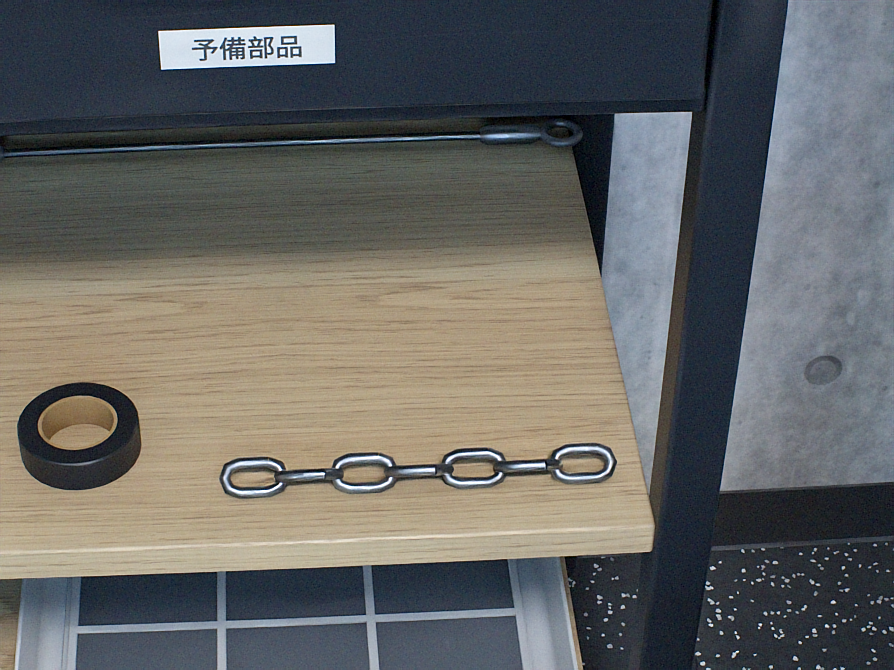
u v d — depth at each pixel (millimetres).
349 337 1125
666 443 981
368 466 1047
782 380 1483
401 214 1212
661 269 1406
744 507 1564
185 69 808
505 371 1106
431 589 1347
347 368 1105
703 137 863
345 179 1238
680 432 972
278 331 1127
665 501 1002
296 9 794
